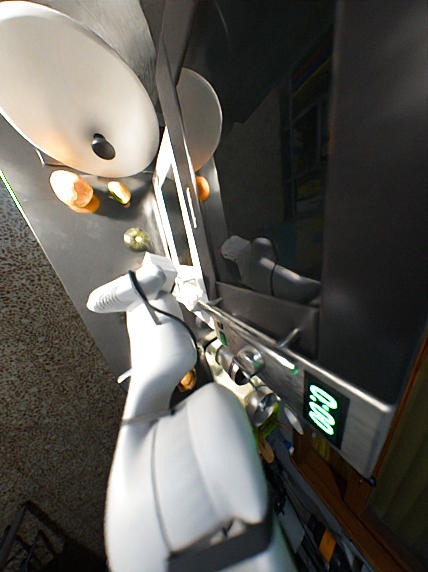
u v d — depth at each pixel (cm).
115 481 8.2
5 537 97.8
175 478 7.8
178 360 13.6
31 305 88.4
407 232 6.5
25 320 88.2
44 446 104.5
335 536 87.1
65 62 19.1
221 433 8.9
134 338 15.4
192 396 11.8
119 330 47.3
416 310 7.0
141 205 44.3
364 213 7.4
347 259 8.6
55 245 35.9
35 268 86.6
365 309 8.7
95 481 129.1
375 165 6.6
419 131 5.5
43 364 96.2
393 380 8.7
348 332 9.9
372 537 69.3
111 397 123.6
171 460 8.4
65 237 36.6
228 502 7.6
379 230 7.1
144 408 11.1
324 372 12.7
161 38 15.6
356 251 8.1
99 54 19.6
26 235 82.4
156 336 14.5
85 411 114.8
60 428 107.8
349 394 11.3
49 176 33.4
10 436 93.8
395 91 5.6
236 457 8.3
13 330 86.3
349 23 5.9
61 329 98.0
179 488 7.6
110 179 39.3
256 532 7.0
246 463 8.2
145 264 21.4
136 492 7.7
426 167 5.6
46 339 94.8
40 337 93.1
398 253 6.9
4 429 91.7
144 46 23.4
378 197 6.8
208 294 29.6
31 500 106.0
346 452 13.5
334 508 78.5
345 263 8.7
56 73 19.6
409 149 5.7
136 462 8.7
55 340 97.3
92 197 38.0
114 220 41.4
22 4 15.4
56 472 111.5
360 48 5.9
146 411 11.2
